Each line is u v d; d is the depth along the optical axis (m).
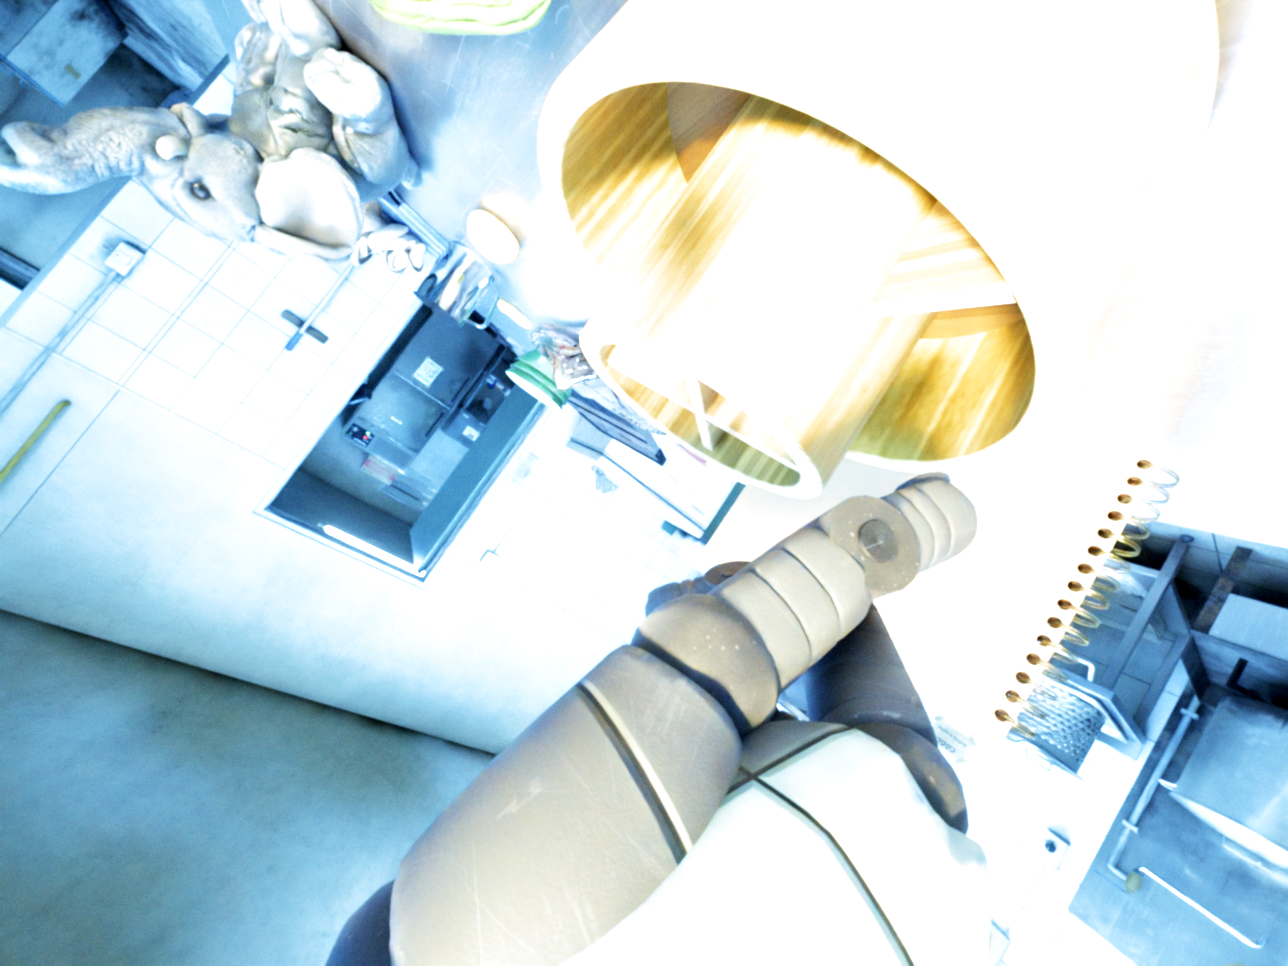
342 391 2.678
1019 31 0.118
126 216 2.166
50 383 2.170
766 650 0.069
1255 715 1.483
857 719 0.070
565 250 0.580
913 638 0.332
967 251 0.154
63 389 2.192
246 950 1.672
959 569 0.336
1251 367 0.234
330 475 5.998
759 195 0.176
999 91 0.115
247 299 2.413
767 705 0.067
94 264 2.153
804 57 0.114
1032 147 0.117
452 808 0.057
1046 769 2.018
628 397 0.264
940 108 0.112
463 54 0.376
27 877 1.506
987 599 0.321
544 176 0.226
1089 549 0.309
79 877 1.580
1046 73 0.119
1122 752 1.948
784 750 0.062
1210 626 1.569
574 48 0.307
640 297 0.181
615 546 3.687
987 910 0.057
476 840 0.051
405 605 3.076
